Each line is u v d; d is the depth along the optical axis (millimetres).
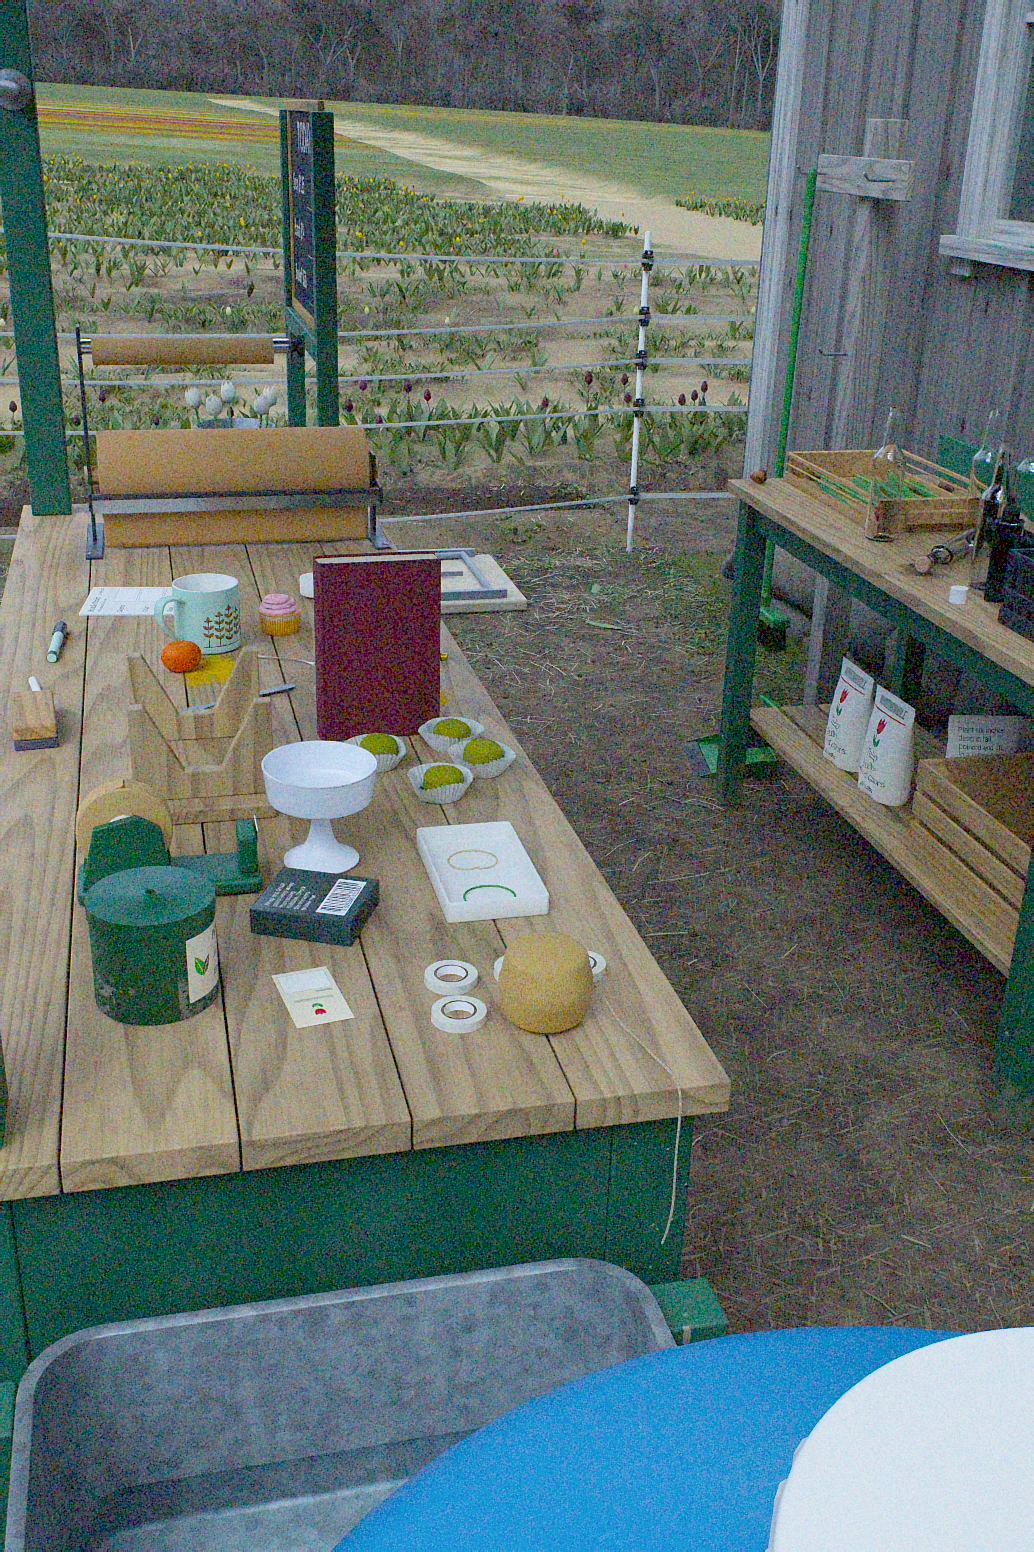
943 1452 189
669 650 5031
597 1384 285
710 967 3159
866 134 3843
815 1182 2528
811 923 3345
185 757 1757
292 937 1416
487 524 6181
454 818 1669
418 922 1453
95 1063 1226
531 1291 1167
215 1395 1131
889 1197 2499
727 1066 2831
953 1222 2446
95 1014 1291
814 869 3587
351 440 2670
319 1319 1130
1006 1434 192
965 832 2924
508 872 1548
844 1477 185
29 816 1643
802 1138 2637
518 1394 1198
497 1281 1156
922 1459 188
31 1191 1116
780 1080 2794
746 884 3507
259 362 2612
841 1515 180
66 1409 1088
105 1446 1121
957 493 3581
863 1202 2485
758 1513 232
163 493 2581
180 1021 1285
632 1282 1156
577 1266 1170
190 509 2607
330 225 3063
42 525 2763
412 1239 1245
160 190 24408
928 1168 2571
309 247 3344
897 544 3132
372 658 1833
